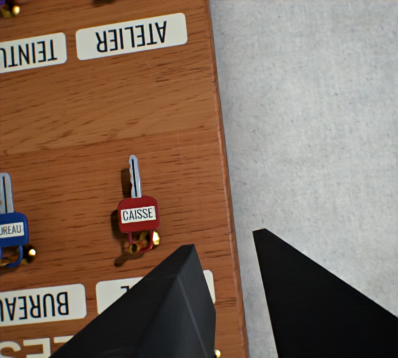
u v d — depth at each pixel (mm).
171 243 376
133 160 359
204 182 378
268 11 410
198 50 389
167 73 391
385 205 383
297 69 402
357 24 400
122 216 358
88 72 399
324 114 396
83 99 397
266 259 57
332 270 382
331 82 398
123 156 388
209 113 383
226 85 408
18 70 406
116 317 53
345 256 382
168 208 379
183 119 385
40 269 387
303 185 392
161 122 387
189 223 376
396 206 382
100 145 391
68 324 380
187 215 377
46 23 407
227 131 403
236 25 412
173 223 378
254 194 395
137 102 391
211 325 68
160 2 397
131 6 400
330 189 389
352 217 385
